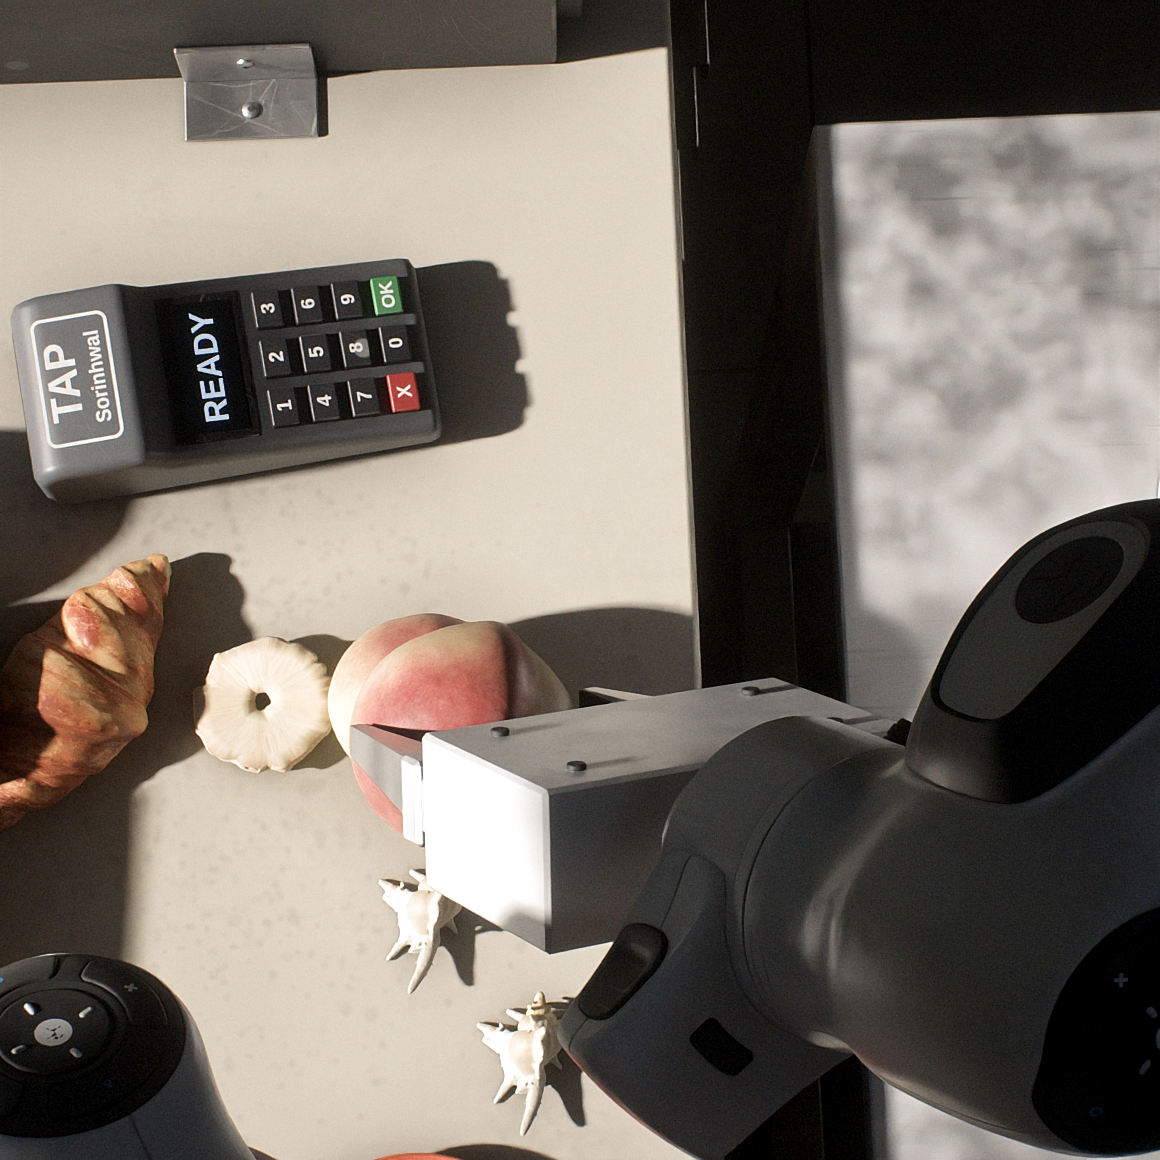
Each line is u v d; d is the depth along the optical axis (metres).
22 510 1.368
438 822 0.973
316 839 1.340
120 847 1.340
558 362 1.380
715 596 2.272
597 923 0.927
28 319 1.326
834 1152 2.196
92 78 1.400
